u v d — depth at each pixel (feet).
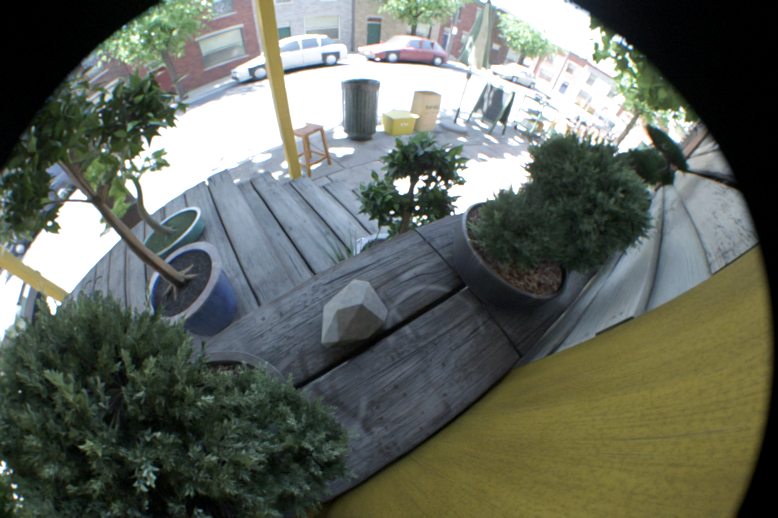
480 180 6.978
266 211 3.459
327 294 1.134
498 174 7.279
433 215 2.058
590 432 0.280
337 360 1.051
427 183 1.628
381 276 1.173
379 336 1.105
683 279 0.313
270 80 2.638
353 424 0.966
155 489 0.219
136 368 0.268
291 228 3.335
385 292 1.147
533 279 0.946
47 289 2.338
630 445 0.180
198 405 0.249
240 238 2.658
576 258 0.879
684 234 0.399
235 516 0.258
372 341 1.111
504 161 7.766
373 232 4.560
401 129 7.522
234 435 0.289
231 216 2.788
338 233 3.922
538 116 7.612
